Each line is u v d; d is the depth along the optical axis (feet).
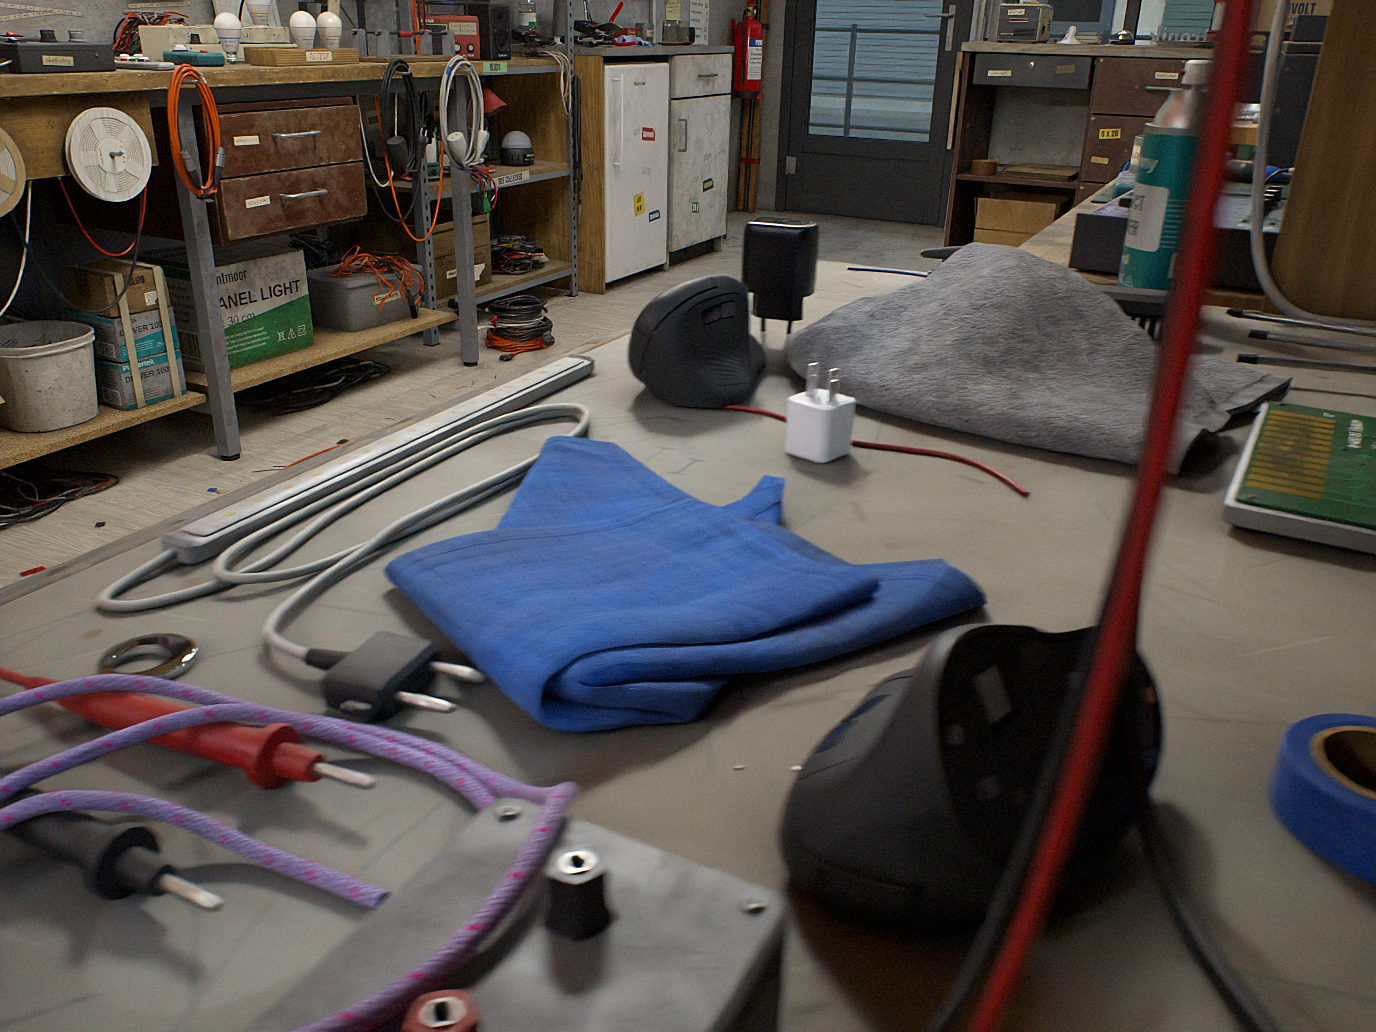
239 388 9.040
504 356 11.671
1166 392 0.462
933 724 0.816
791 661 1.222
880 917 0.865
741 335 2.137
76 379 7.932
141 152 7.512
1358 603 1.419
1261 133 2.671
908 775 0.827
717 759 1.089
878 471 1.802
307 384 10.816
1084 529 1.611
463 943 0.666
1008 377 1.988
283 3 11.099
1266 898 0.931
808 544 1.498
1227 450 1.929
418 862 0.948
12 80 6.677
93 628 1.292
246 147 8.308
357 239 12.382
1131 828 1.009
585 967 0.675
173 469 8.749
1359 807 0.945
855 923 0.895
